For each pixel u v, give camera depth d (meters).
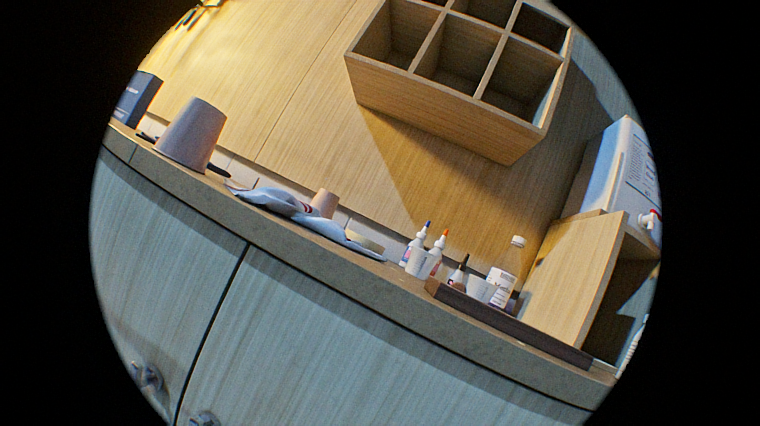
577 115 0.683
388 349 0.224
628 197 0.464
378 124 0.735
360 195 0.716
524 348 0.201
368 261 0.299
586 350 0.567
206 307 0.245
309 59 0.785
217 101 0.802
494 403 0.210
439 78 0.735
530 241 0.658
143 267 0.258
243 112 0.785
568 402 0.190
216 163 0.793
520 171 0.682
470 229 0.677
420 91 0.556
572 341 0.383
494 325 0.247
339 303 0.233
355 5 0.797
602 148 0.558
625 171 0.471
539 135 0.494
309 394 0.226
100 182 0.281
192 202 0.244
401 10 0.594
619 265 0.587
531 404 0.206
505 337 0.211
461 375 0.216
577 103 0.687
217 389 0.234
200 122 0.302
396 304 0.215
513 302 0.662
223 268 0.248
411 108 0.641
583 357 0.236
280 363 0.232
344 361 0.227
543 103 0.544
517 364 0.199
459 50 0.637
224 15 0.856
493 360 0.202
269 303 0.239
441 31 0.576
